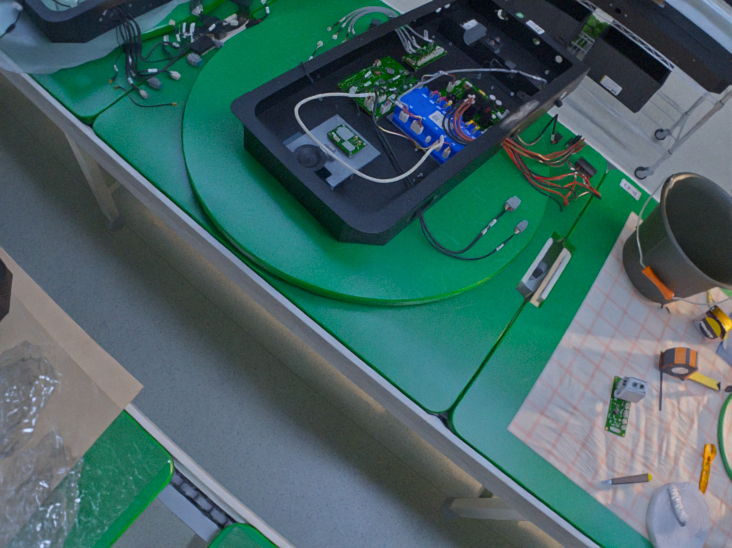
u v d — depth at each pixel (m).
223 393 1.742
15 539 0.783
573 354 1.147
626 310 1.225
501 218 1.206
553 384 1.108
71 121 1.155
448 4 1.432
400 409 1.084
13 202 1.855
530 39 1.452
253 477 1.651
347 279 1.069
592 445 1.067
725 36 0.638
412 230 1.145
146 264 1.869
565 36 2.322
